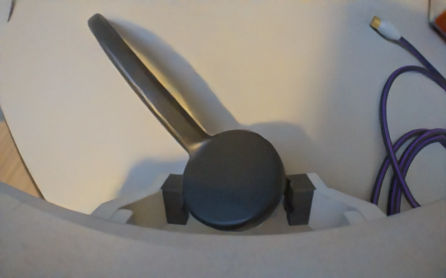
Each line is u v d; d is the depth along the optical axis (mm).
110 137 109
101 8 150
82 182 98
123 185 99
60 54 133
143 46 134
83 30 141
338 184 100
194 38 136
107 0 154
